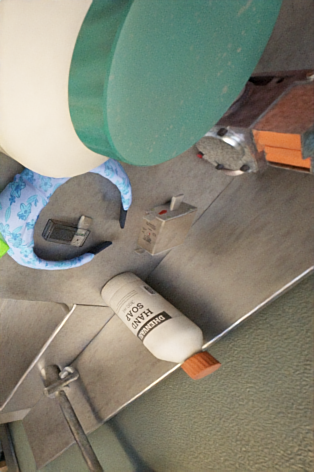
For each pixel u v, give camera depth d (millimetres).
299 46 193
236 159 199
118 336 392
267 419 243
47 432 543
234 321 258
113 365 396
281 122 156
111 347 402
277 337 241
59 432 505
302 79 152
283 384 235
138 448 364
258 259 245
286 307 238
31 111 66
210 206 288
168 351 254
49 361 454
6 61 62
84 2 50
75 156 76
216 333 272
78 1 51
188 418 307
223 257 272
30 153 79
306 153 159
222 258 273
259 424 248
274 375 241
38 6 54
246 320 258
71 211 236
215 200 284
